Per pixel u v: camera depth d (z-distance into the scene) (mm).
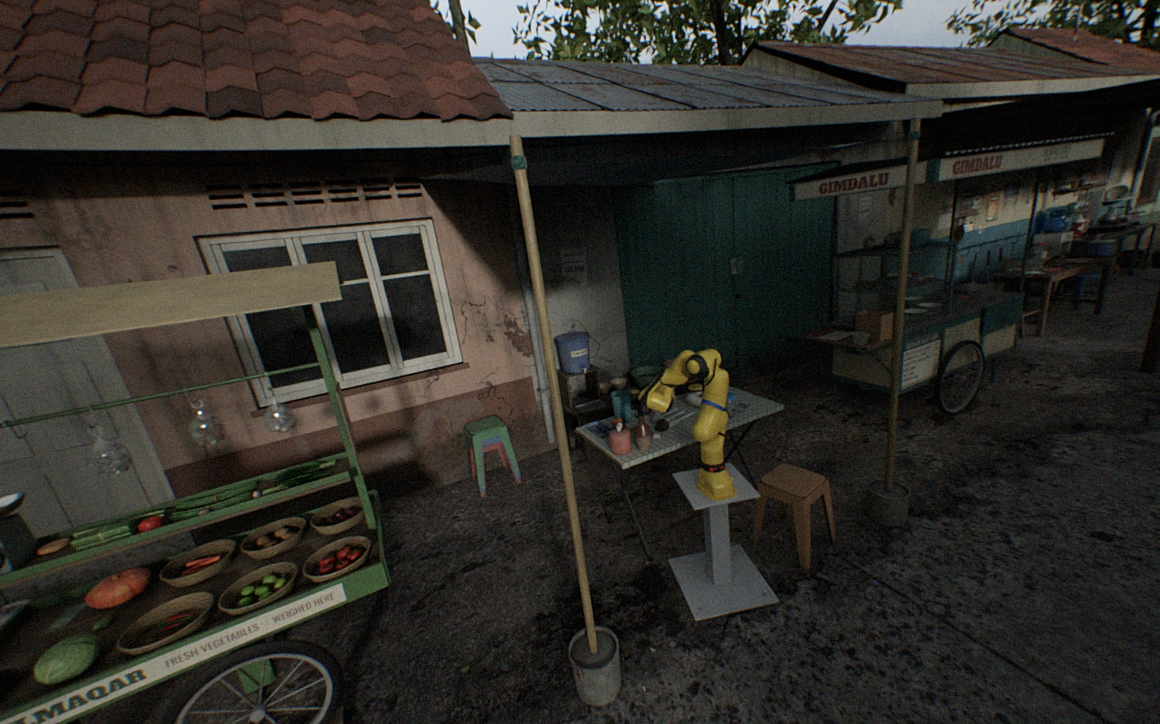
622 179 2354
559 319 4159
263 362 3302
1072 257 6333
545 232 3941
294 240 3231
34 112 2248
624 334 4502
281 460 3394
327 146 2733
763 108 4088
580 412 3953
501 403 4063
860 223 5717
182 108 2410
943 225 6479
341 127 2745
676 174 2428
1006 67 7364
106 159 2730
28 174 2623
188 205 2909
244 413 3241
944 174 3065
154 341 2965
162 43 2826
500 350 3967
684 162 1946
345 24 3525
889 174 3259
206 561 2260
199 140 2493
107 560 3153
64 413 1776
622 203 4292
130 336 2914
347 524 2384
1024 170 7074
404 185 3398
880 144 5592
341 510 2570
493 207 3708
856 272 5874
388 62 3268
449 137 3007
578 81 4593
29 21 2710
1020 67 7512
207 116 2468
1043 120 7008
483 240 3723
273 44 3025
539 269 1581
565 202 3969
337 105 2699
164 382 3025
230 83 2631
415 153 3390
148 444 3102
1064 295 6769
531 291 3988
